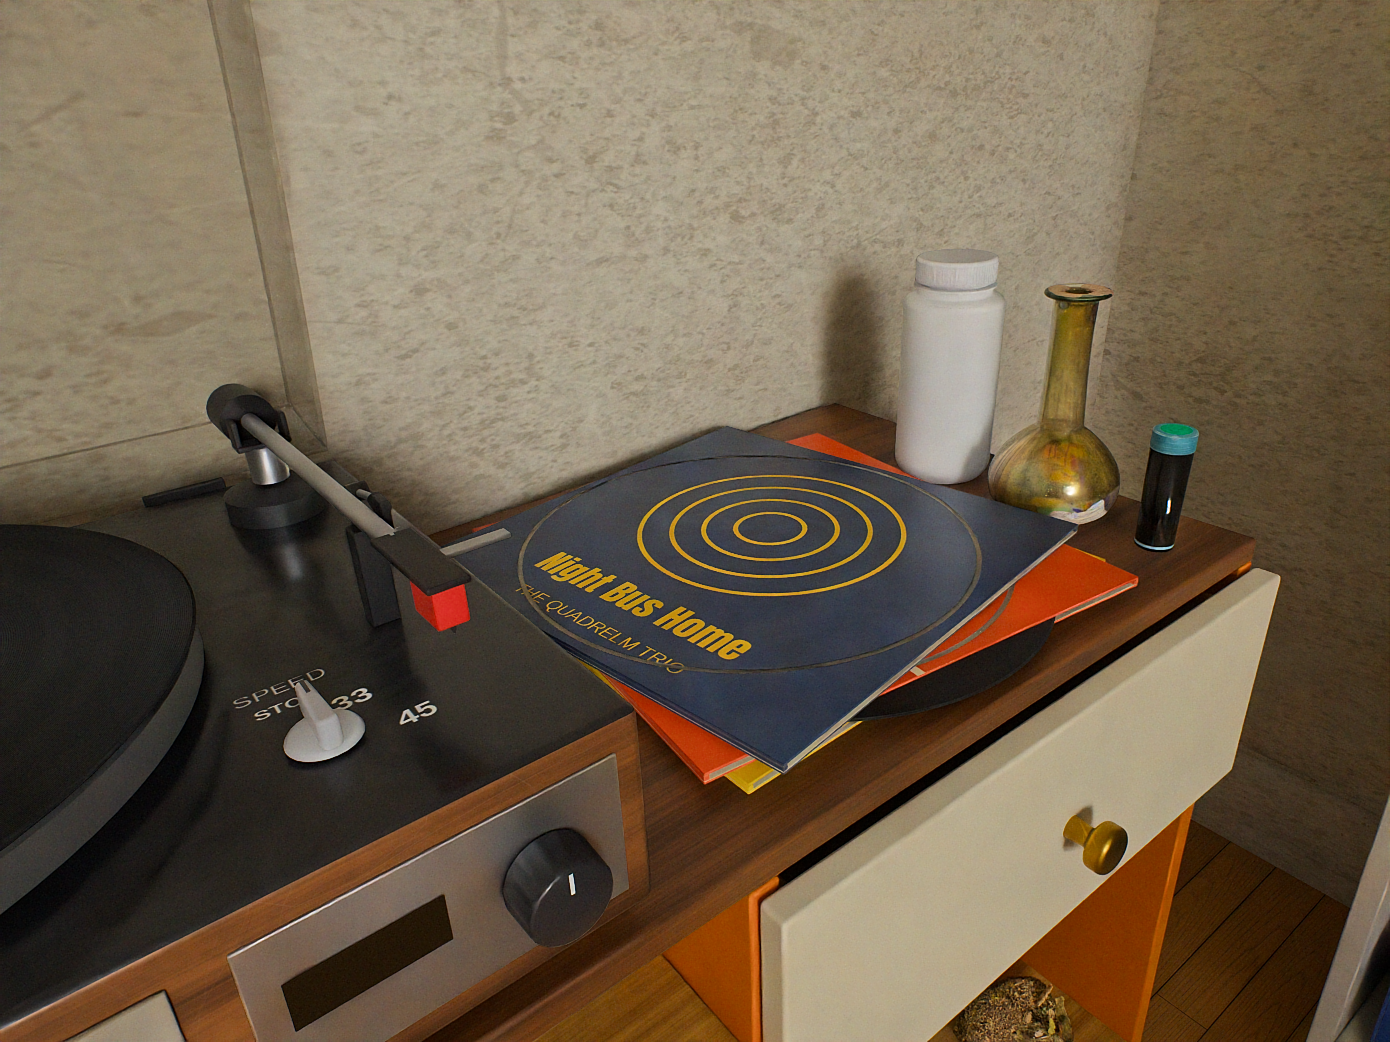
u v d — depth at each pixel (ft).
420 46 1.982
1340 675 3.707
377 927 0.965
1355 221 3.227
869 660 1.645
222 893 0.878
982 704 1.631
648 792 1.467
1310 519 3.617
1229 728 2.232
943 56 2.917
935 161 3.046
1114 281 3.935
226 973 0.881
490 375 2.319
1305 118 3.252
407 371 2.187
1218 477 3.840
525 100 2.154
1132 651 1.869
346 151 1.959
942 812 1.500
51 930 0.851
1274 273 3.461
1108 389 4.098
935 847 1.515
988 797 1.574
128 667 1.065
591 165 2.306
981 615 1.803
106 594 1.218
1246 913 3.929
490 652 1.214
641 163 2.389
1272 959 3.736
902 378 2.410
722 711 1.533
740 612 1.803
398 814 0.958
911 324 2.320
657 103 2.363
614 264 2.434
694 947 1.563
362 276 2.057
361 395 2.140
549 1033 1.553
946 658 1.680
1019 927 1.836
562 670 1.172
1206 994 3.609
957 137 3.072
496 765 1.018
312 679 1.177
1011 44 3.087
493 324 2.281
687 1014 1.572
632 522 2.175
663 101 2.371
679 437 2.757
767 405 2.936
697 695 1.574
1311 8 3.154
